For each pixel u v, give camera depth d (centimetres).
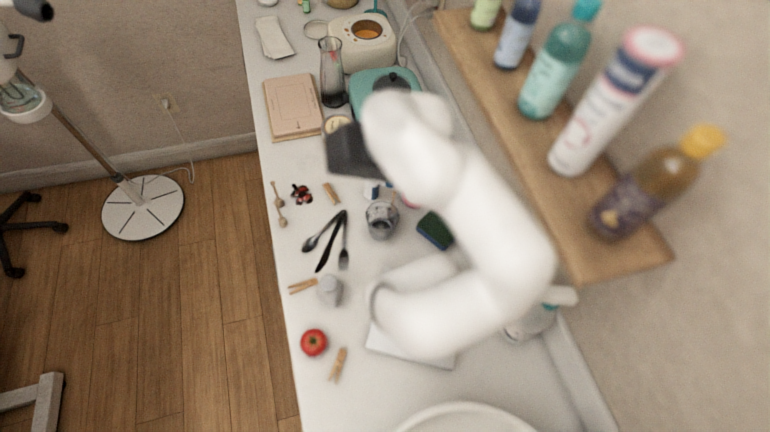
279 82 123.5
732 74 43.1
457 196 43.4
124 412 157.9
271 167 110.4
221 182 214.1
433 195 42.5
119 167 209.0
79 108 175.3
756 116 41.8
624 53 43.2
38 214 199.2
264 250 195.6
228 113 199.7
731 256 47.1
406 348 46.6
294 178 108.9
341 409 81.2
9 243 190.9
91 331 172.6
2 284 181.0
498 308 44.2
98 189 208.1
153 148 206.0
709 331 51.9
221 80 182.1
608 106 47.5
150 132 196.7
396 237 101.5
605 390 75.0
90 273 185.4
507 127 64.0
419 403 82.5
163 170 216.1
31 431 146.4
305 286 92.7
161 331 173.9
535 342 89.9
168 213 199.5
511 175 92.2
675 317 56.3
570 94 67.4
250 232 200.1
